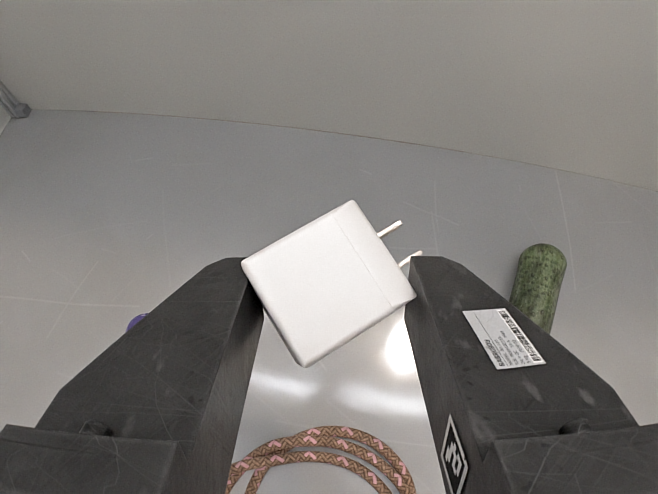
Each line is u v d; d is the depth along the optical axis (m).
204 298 0.101
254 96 0.493
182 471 0.056
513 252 0.468
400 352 0.418
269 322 0.429
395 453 0.369
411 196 0.497
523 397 0.070
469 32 0.360
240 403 0.096
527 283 0.405
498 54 0.376
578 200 0.501
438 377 0.087
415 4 0.343
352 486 0.363
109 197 0.492
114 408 0.068
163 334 0.088
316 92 0.472
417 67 0.413
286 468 0.369
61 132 0.540
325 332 0.103
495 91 0.422
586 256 0.467
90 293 0.438
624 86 0.371
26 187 0.499
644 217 0.494
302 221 0.480
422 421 0.389
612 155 0.471
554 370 0.076
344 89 0.461
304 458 0.361
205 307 0.097
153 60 0.451
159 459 0.052
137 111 0.547
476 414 0.067
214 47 0.425
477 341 0.085
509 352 0.081
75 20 0.396
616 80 0.367
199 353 0.082
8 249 0.459
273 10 0.372
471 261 0.462
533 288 0.398
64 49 0.440
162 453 0.053
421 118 0.485
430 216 0.486
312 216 0.483
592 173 0.513
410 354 0.417
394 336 0.425
